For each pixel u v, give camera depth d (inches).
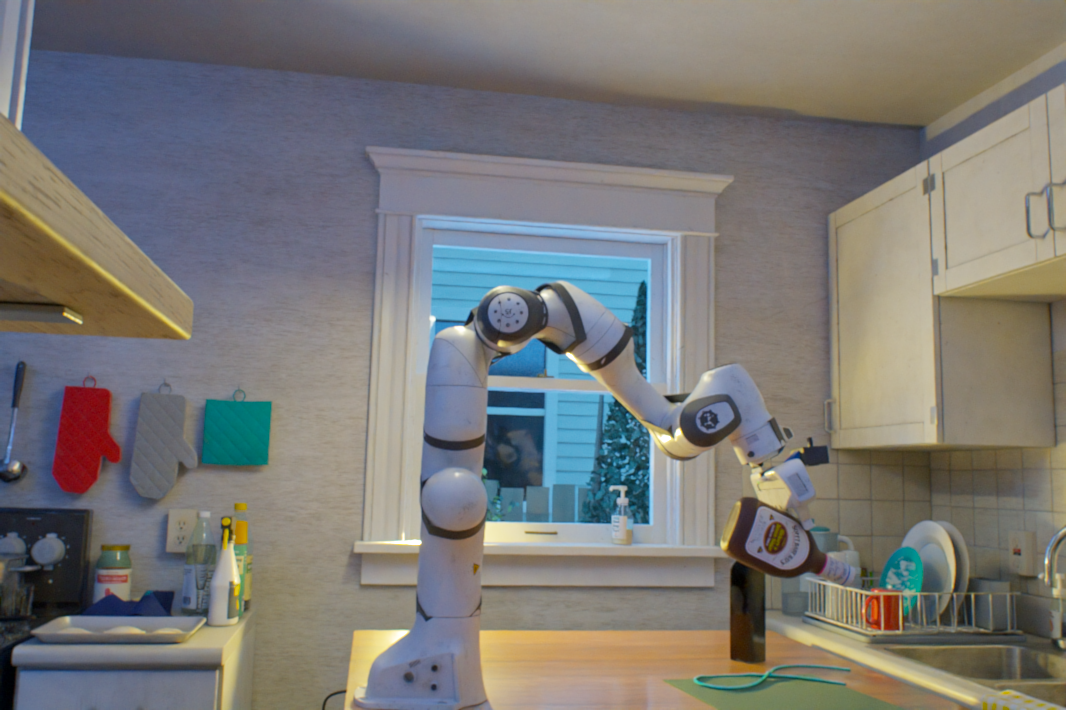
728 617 111.60
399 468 106.73
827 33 98.20
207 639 82.50
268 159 109.42
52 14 97.93
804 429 116.24
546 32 99.67
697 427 64.72
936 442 94.35
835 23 95.99
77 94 106.71
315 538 104.89
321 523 105.20
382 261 109.44
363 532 105.12
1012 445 95.52
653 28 98.32
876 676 73.56
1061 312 96.86
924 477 117.98
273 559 103.85
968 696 69.65
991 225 87.63
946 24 95.30
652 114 118.23
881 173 122.59
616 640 87.46
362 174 111.05
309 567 104.38
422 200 110.98
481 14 96.08
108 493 101.86
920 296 98.31
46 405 101.94
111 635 78.69
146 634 78.96
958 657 88.97
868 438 107.28
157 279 14.60
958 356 95.76
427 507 60.78
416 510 108.91
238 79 110.03
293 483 105.25
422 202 110.95
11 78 26.45
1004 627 93.12
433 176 111.50
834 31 97.71
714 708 62.02
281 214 108.86
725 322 116.30
